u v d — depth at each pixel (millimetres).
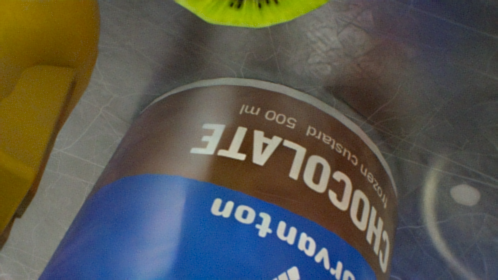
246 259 297
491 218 356
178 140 329
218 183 313
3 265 425
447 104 334
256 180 315
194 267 293
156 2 336
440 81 329
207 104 338
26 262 420
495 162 343
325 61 335
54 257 320
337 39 329
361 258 322
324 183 324
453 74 327
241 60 342
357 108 342
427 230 365
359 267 319
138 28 343
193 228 302
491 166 344
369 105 341
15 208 117
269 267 298
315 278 304
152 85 355
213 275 291
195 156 322
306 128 333
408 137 344
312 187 321
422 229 366
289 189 317
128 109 364
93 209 323
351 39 328
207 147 324
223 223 304
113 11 341
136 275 292
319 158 328
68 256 311
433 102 334
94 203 326
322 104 343
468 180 349
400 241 371
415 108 337
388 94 337
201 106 338
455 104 333
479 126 336
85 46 141
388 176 349
